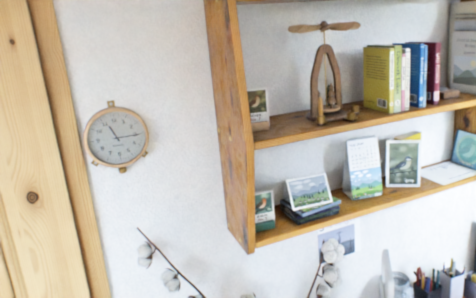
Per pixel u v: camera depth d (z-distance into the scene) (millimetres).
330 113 1183
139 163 1121
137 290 1196
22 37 919
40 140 978
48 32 952
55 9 960
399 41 1420
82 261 1083
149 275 1202
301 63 1272
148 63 1076
